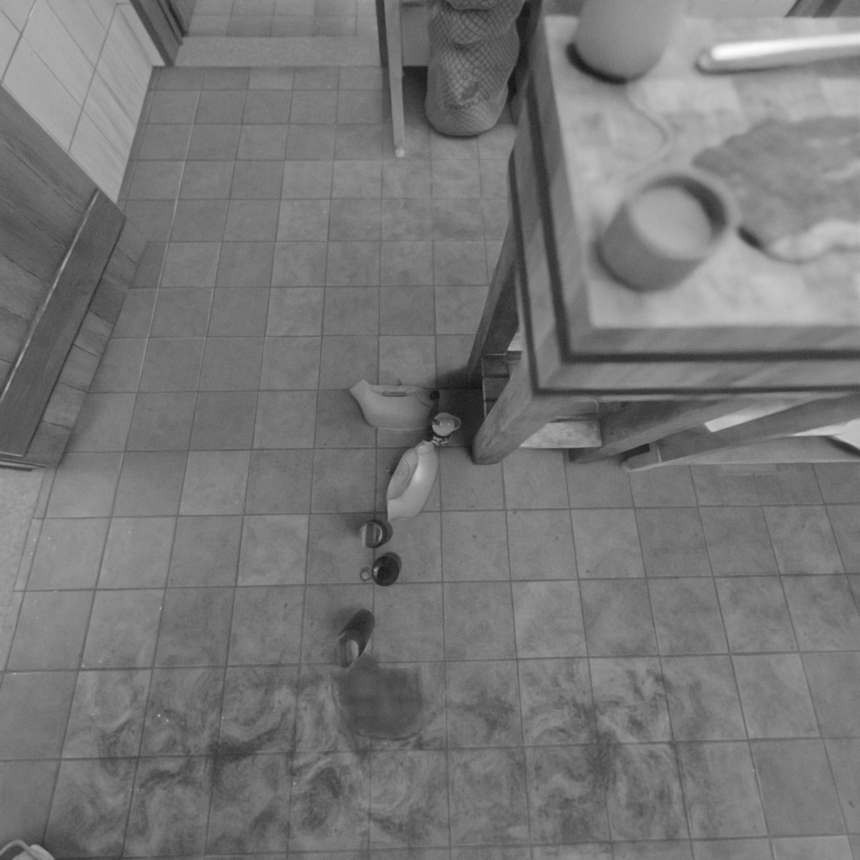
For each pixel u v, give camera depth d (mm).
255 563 1071
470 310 1311
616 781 938
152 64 1657
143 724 962
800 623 1042
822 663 1016
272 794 923
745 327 312
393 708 975
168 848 891
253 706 974
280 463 1152
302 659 1006
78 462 1147
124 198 1432
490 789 930
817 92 383
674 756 954
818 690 998
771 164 338
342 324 1291
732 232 266
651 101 377
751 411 1000
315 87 1609
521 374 591
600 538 1101
